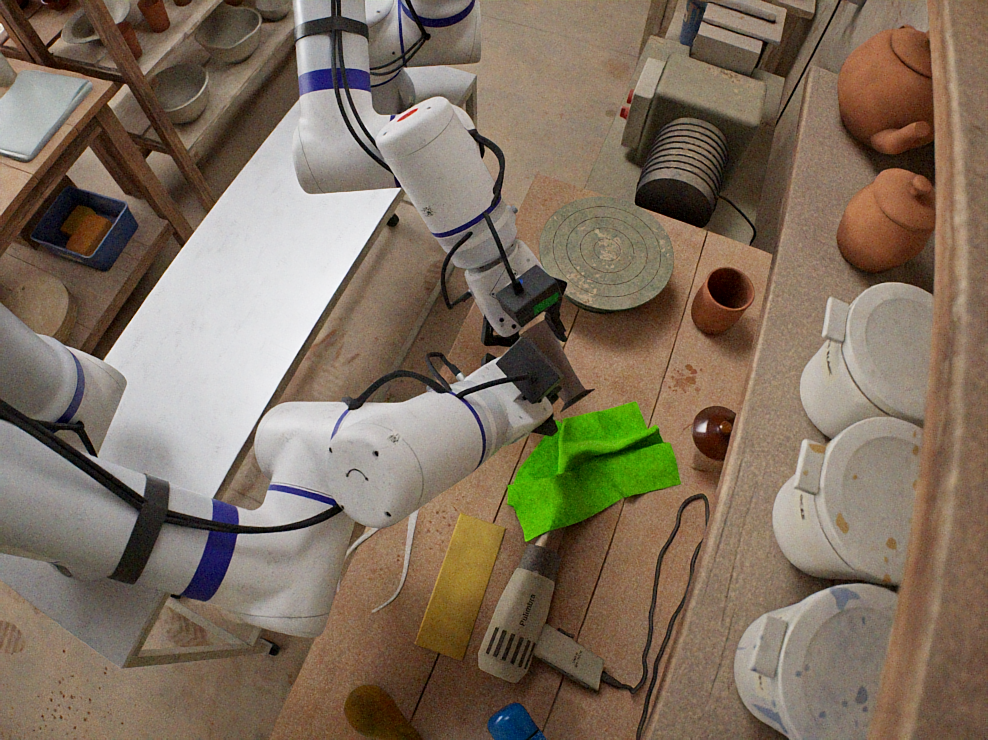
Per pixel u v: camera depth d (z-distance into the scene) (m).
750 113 1.209
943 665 0.166
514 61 2.676
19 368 0.676
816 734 0.344
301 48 0.734
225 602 0.531
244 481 1.891
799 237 0.643
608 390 1.062
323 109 0.743
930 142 0.713
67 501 0.440
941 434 0.206
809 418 0.558
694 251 1.182
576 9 2.847
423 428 0.550
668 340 1.102
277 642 1.694
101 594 0.972
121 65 1.541
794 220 0.653
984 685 0.162
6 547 0.757
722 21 1.227
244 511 0.565
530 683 0.870
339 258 1.253
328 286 1.225
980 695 0.161
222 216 1.300
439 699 0.859
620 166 1.448
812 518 0.426
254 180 1.341
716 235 1.199
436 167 0.658
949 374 0.214
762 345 0.589
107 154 2.095
